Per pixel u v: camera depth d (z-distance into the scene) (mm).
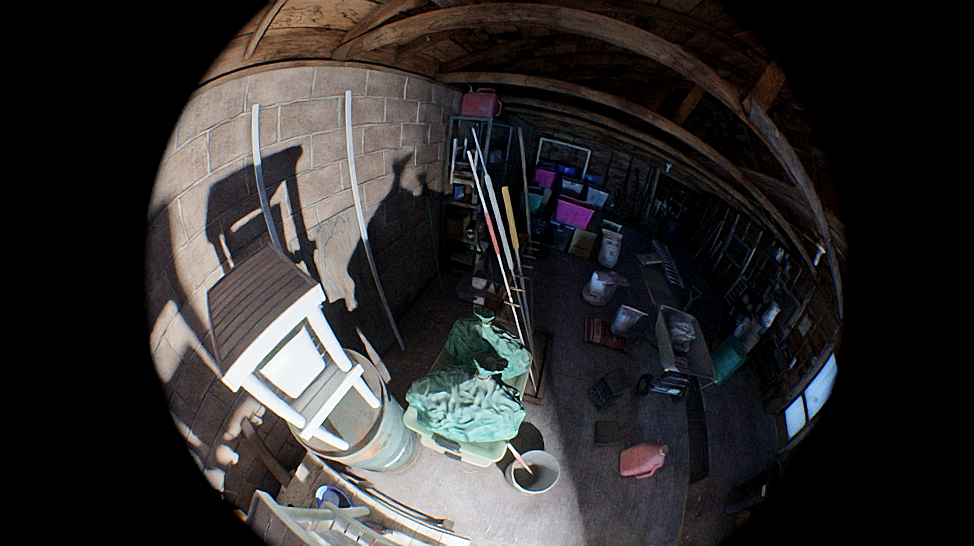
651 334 2496
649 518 600
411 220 1973
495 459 626
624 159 6073
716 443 1001
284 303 298
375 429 616
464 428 566
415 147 1607
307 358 412
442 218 2526
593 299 2812
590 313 2719
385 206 1532
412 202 1888
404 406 1483
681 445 1166
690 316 1910
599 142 5997
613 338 2252
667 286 3589
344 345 1315
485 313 768
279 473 293
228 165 276
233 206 384
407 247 2049
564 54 1438
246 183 420
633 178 6310
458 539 364
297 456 736
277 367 307
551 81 1300
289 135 549
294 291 335
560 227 3682
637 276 3707
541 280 3154
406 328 2141
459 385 581
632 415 1566
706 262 4551
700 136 2359
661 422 1450
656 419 1490
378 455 644
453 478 1075
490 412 558
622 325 2179
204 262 265
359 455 528
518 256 1383
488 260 3375
